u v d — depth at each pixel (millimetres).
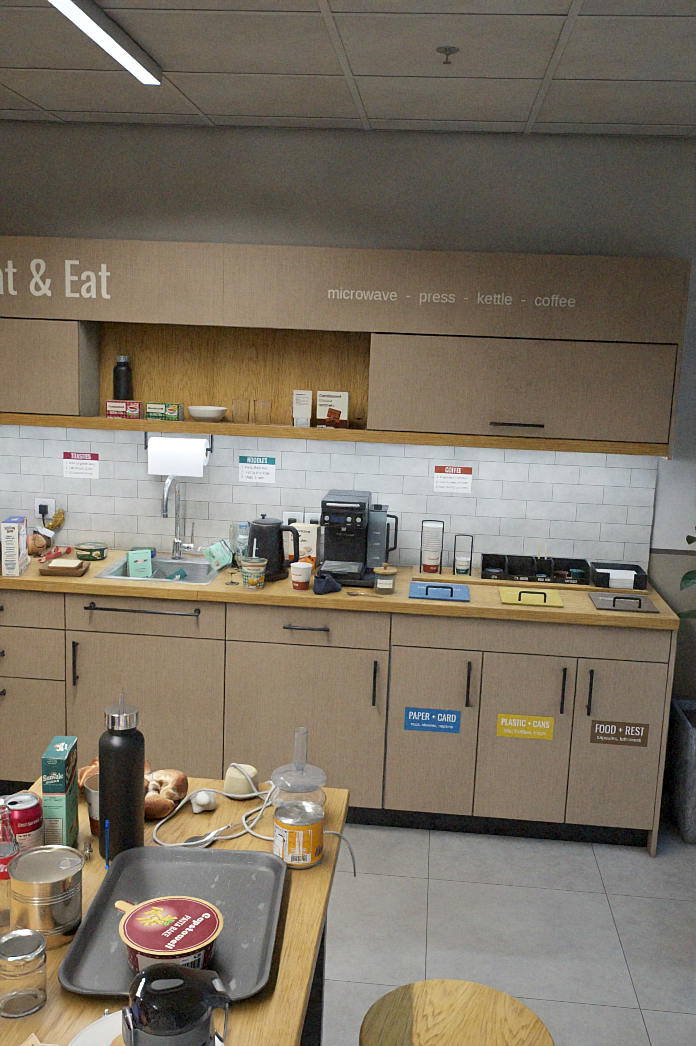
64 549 4219
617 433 3755
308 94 3360
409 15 2502
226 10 2526
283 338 4048
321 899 1573
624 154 3820
